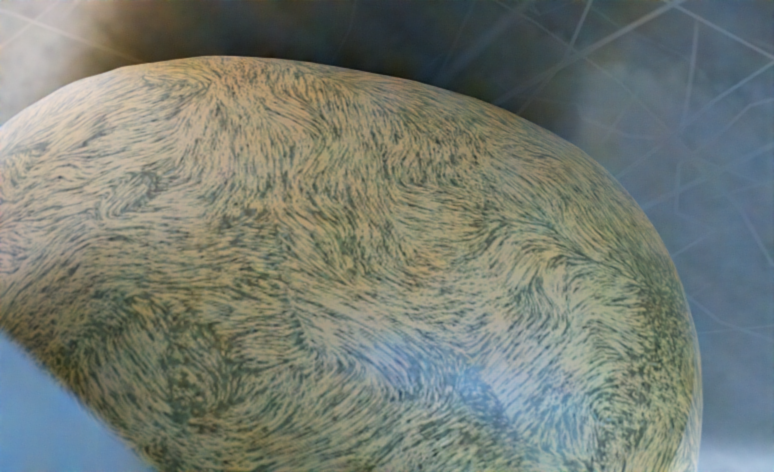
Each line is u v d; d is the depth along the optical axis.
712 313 0.167
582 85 0.150
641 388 0.122
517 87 0.150
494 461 0.116
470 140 0.128
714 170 0.157
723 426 0.176
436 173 0.124
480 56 0.148
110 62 0.146
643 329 0.124
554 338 0.120
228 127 0.124
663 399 0.123
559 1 0.145
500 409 0.117
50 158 0.125
